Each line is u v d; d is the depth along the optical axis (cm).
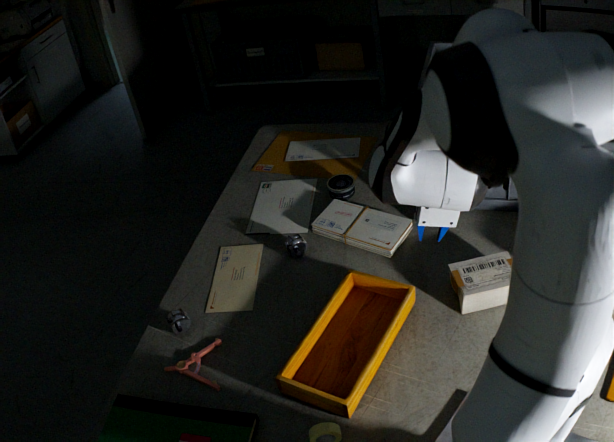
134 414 101.9
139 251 273.9
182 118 381.8
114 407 103.7
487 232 129.5
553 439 60.7
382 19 366.3
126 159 350.7
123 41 329.3
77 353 225.1
